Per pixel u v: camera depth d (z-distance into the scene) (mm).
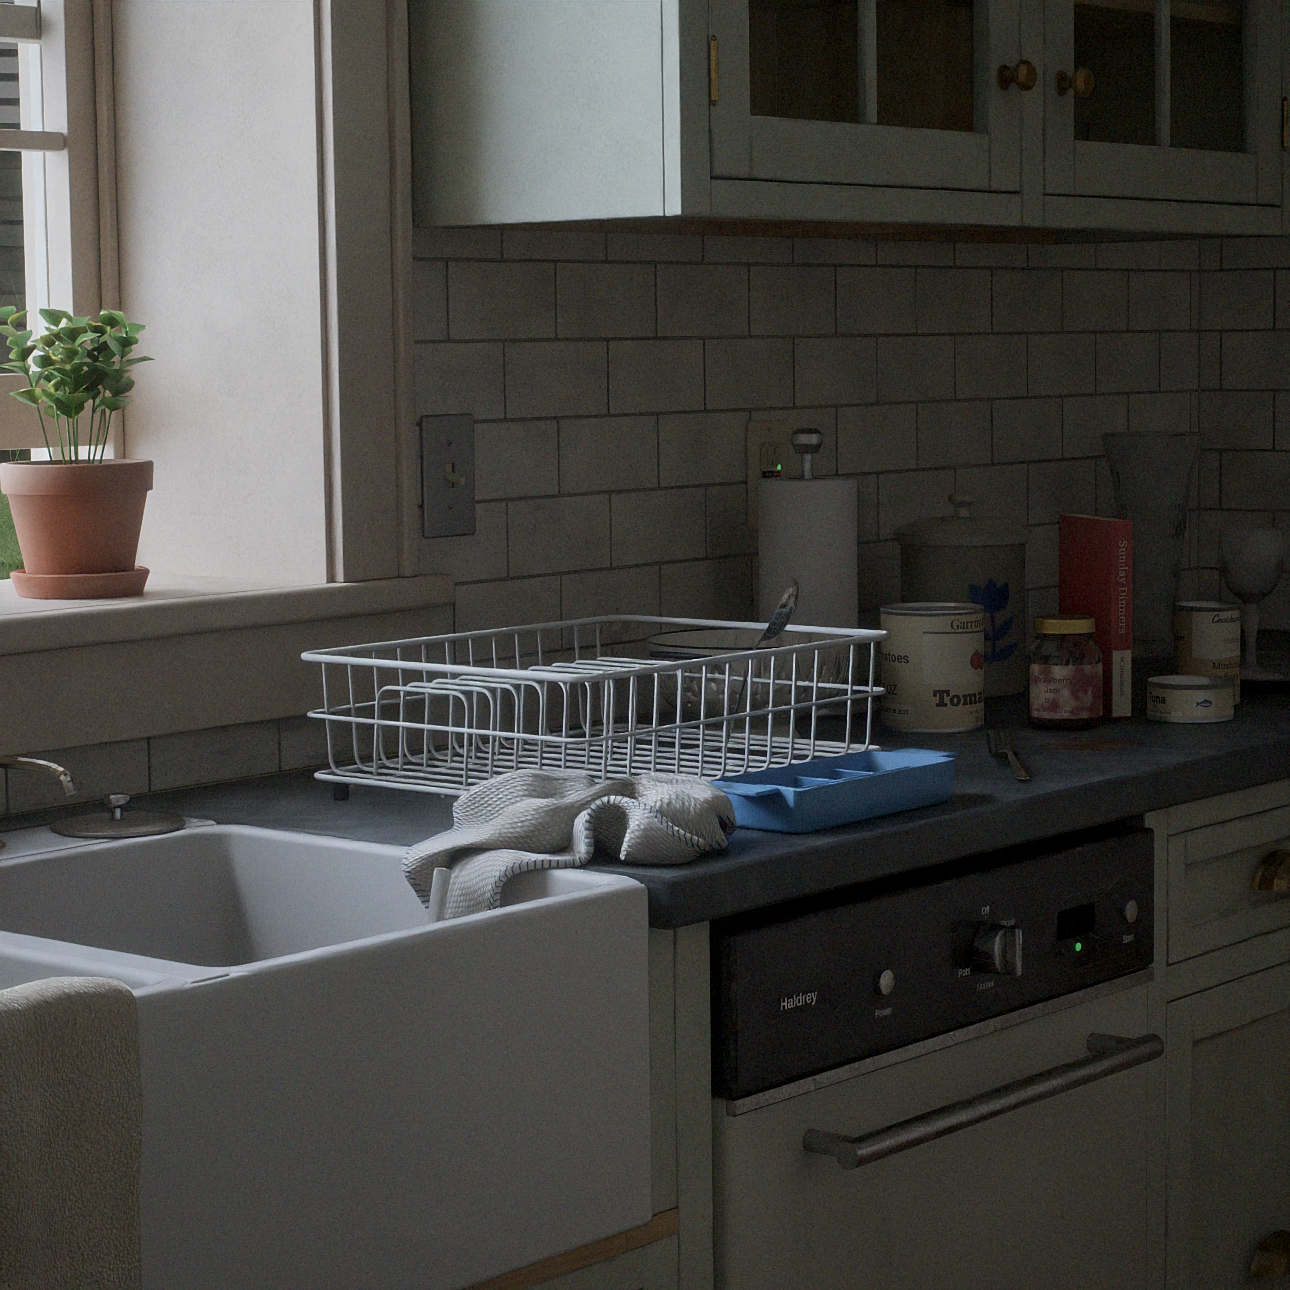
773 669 2533
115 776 2596
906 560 3243
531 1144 2084
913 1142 2349
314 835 2388
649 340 3103
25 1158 1729
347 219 2746
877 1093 2413
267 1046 1891
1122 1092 2701
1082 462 3741
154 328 2893
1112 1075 2686
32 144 2856
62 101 2883
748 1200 2293
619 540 3084
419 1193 2002
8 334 2640
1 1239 1721
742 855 2269
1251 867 2898
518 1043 2069
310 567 2784
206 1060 1853
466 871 2237
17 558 10903
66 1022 1754
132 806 2551
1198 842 2801
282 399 2790
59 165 2893
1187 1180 2818
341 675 2772
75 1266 1779
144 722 2597
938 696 2939
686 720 3072
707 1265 2275
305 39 2732
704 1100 2262
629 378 3082
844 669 2894
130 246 2906
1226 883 2862
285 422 2790
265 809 2525
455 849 2249
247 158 2793
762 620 3113
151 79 2867
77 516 2623
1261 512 3905
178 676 2623
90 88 2899
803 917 2319
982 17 2972
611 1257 2190
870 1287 2420
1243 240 3889
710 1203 2274
